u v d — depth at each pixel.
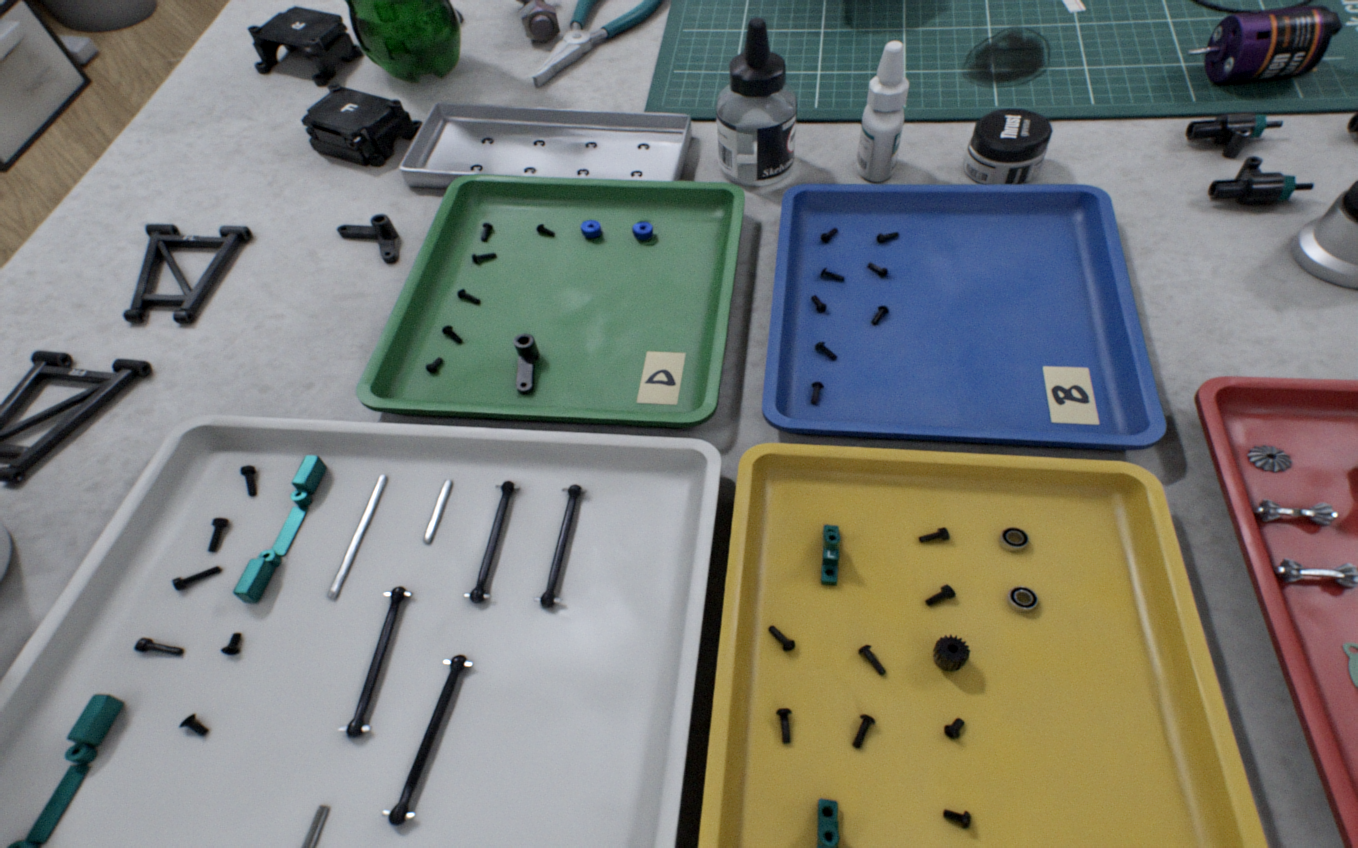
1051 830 0.290
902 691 0.318
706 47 0.592
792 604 0.340
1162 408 0.395
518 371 0.416
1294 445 0.376
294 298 0.465
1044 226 0.467
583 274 0.462
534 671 0.329
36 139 1.816
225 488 0.388
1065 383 0.401
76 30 2.064
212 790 0.311
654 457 0.379
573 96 0.570
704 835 0.281
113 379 0.426
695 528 0.358
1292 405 0.384
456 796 0.304
